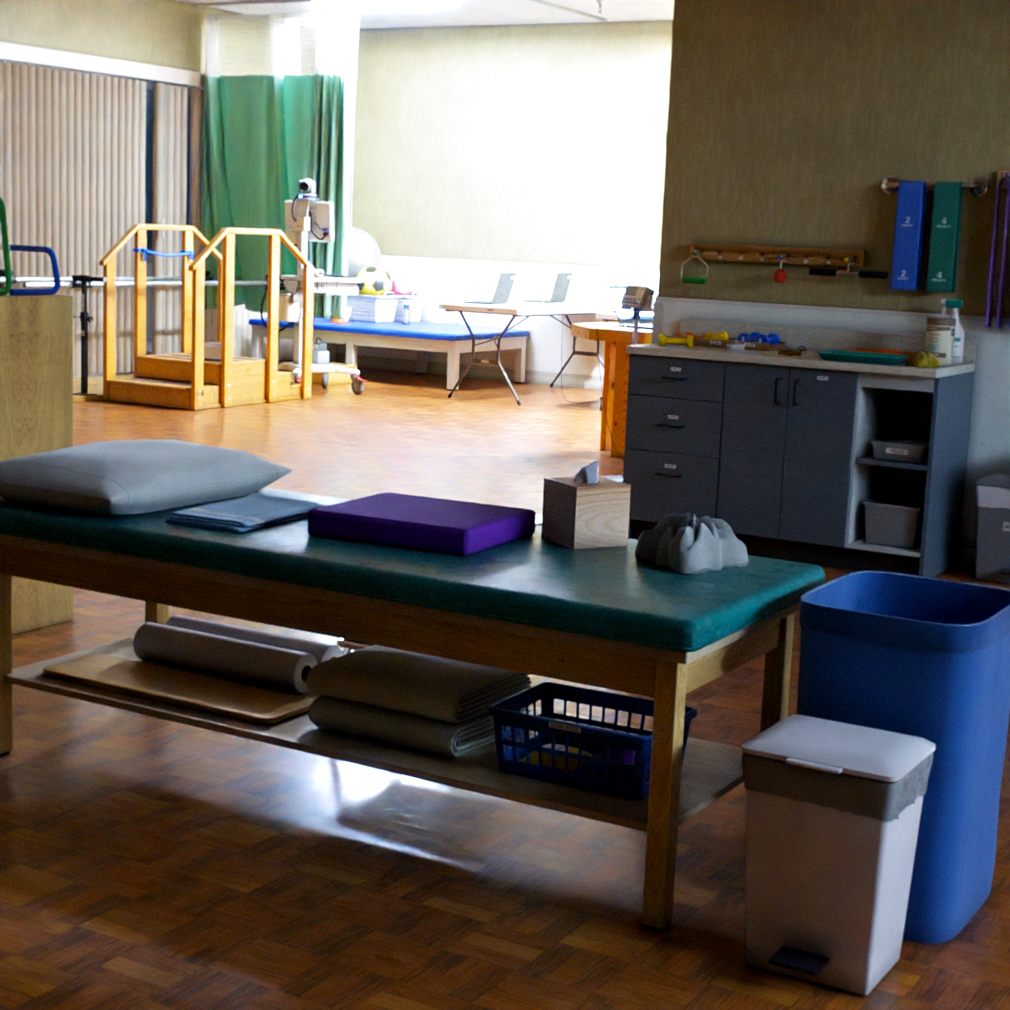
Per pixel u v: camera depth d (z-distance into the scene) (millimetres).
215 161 13919
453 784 3421
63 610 5419
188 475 3988
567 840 3663
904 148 6995
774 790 2973
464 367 14961
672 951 3116
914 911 3191
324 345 13080
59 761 4049
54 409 5283
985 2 6762
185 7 13755
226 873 3399
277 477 4258
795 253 7241
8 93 12158
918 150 6967
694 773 3517
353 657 3752
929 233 6985
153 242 13720
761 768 2976
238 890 3316
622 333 9711
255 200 13754
